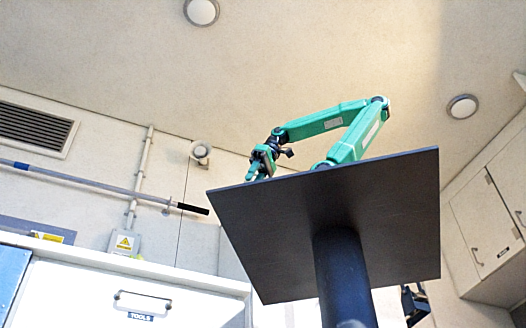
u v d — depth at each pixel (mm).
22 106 2412
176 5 2205
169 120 2661
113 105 2583
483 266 2597
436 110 2654
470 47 2389
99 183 2209
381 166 1081
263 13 2241
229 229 1223
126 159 2472
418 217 1207
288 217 1196
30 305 1176
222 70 2448
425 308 2224
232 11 2231
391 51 2394
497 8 2250
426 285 2671
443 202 3052
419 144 2824
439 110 2655
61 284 1243
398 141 2804
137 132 2643
